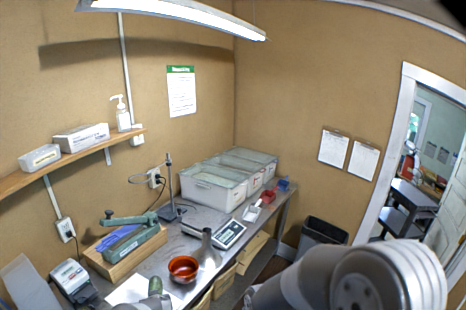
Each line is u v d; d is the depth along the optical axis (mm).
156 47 929
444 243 1264
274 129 1673
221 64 1349
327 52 931
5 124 658
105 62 806
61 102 788
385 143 1093
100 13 600
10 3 321
